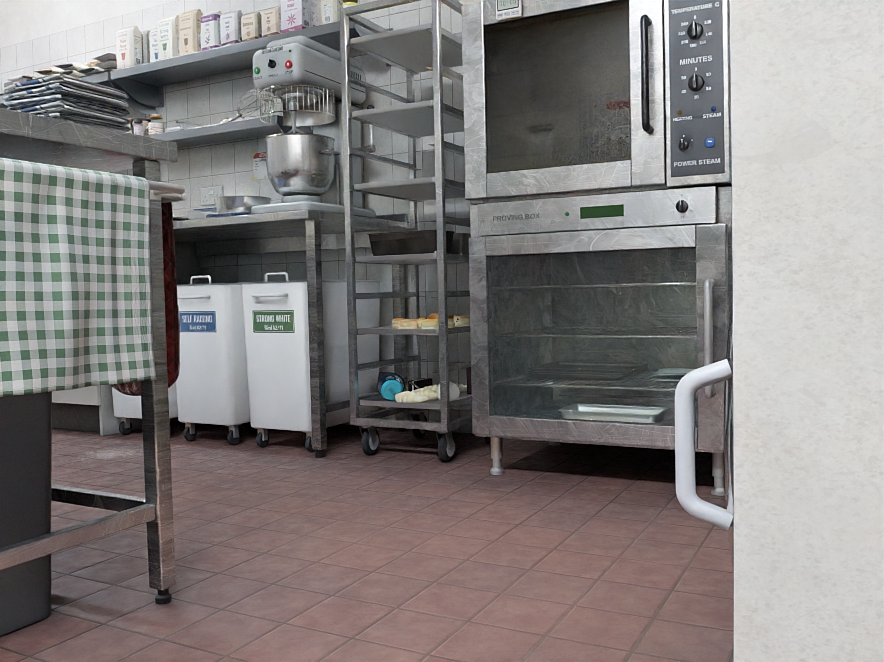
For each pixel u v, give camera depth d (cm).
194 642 139.2
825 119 61.3
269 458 297.0
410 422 283.3
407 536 198.2
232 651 135.4
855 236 60.8
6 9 469.3
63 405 371.3
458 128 313.8
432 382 347.7
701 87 218.0
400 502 230.6
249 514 221.1
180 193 151.0
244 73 387.7
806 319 62.7
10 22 468.1
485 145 249.9
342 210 319.5
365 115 287.5
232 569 176.5
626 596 156.1
